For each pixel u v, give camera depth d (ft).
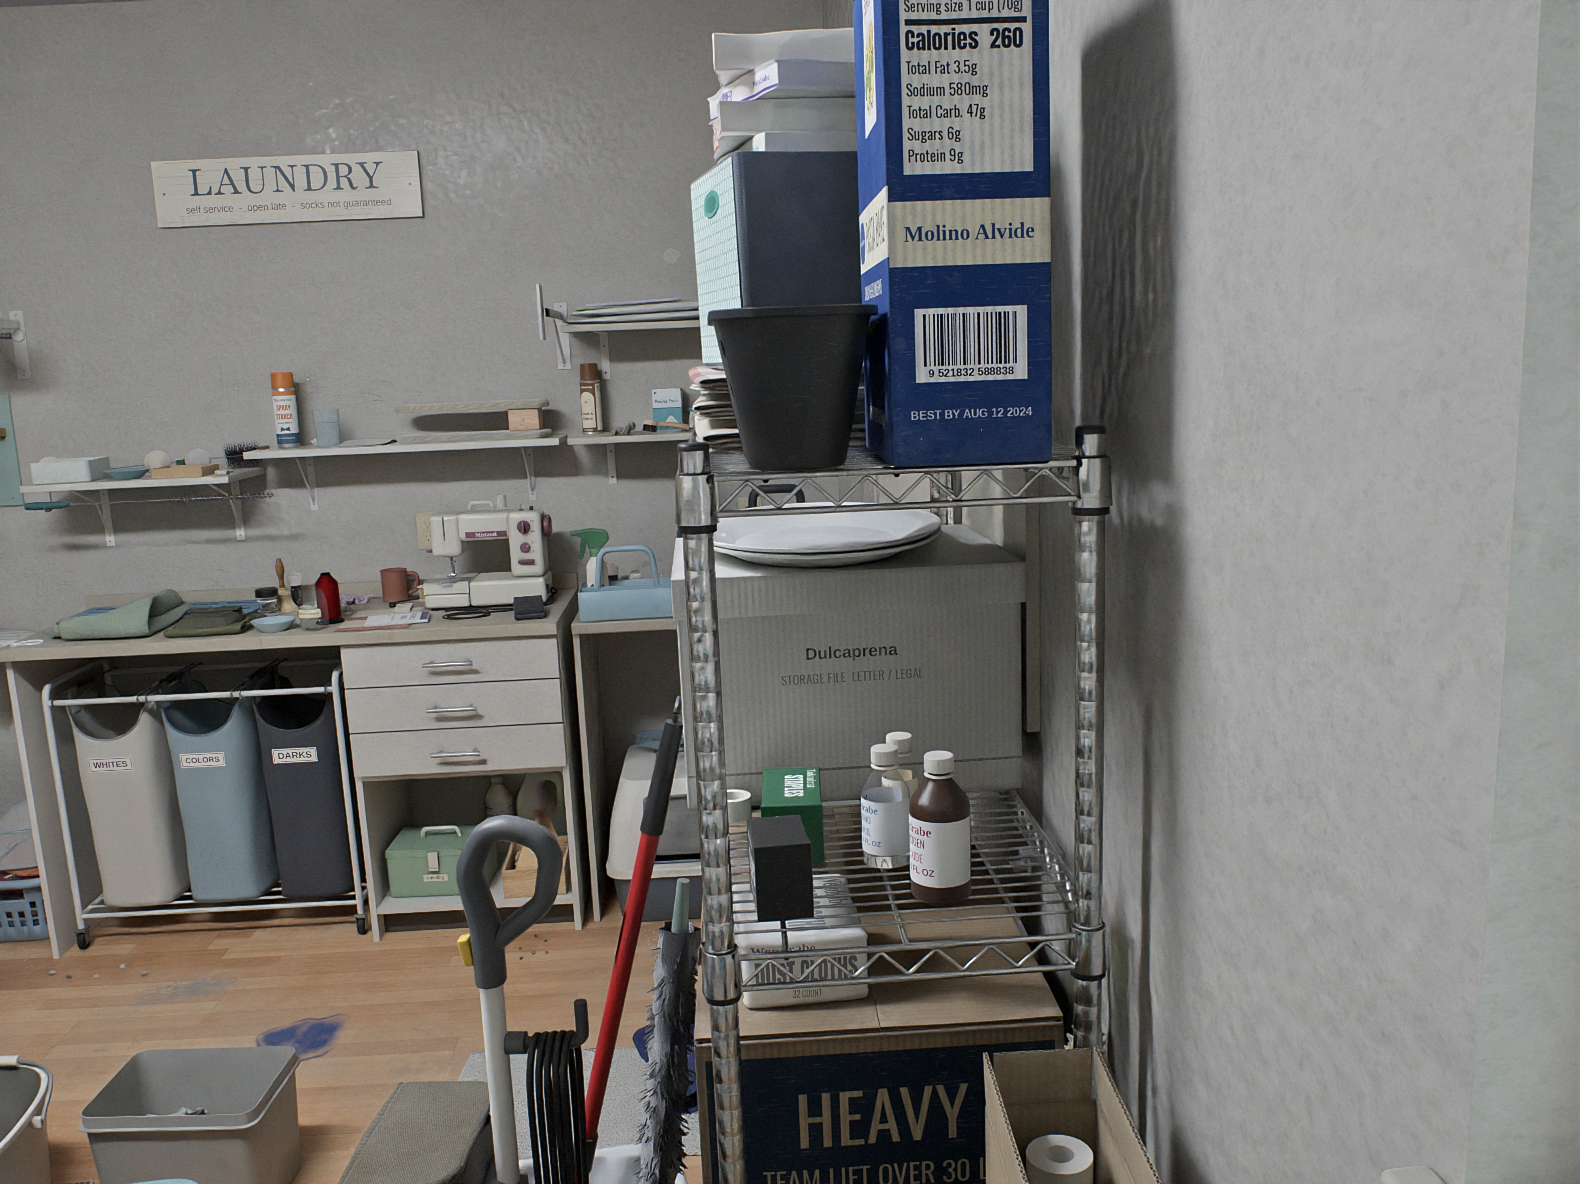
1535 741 1.927
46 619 13.084
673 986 4.576
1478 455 1.940
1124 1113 3.223
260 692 11.849
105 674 12.934
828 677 4.749
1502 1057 2.025
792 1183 4.210
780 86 3.956
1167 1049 3.555
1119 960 3.984
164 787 12.290
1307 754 2.587
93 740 11.923
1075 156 4.029
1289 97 2.512
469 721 11.774
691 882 12.294
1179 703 3.333
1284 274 2.581
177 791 12.201
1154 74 3.271
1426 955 2.158
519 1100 9.431
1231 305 2.860
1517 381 1.832
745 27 12.447
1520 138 1.791
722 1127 3.738
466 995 11.077
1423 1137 2.189
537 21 12.321
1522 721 1.920
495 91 12.416
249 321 12.670
